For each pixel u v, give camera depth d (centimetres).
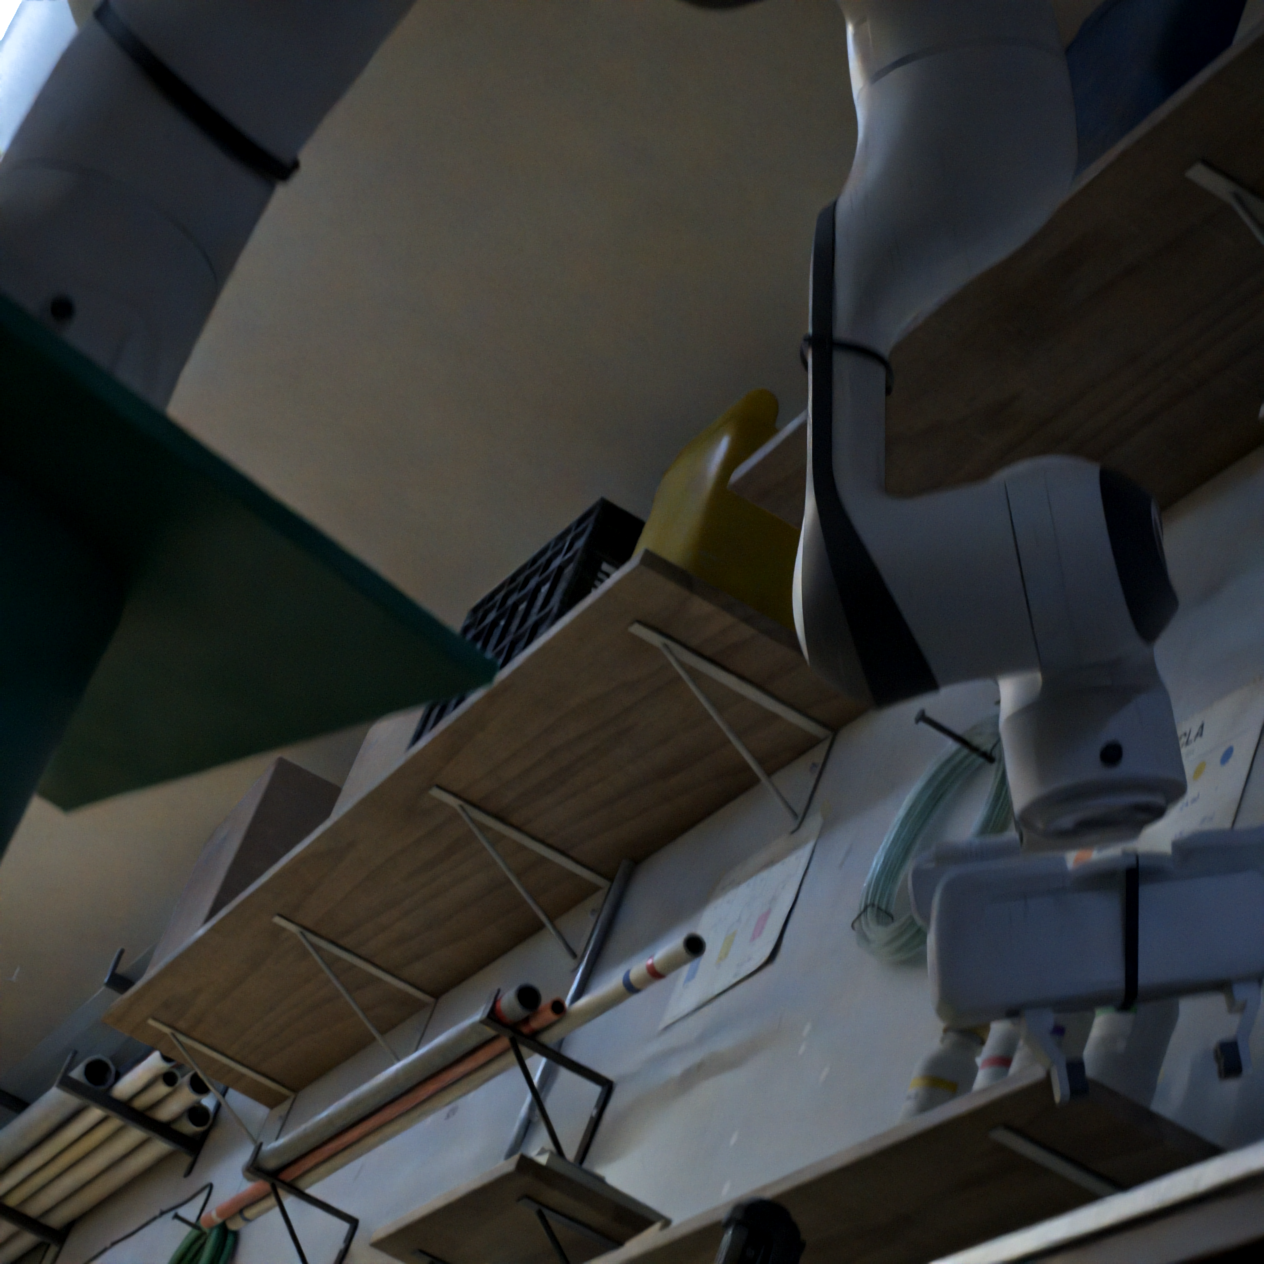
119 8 151.6
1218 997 270.8
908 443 341.4
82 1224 669.3
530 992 398.2
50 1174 648.1
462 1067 416.2
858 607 171.1
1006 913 176.0
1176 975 174.8
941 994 174.3
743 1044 368.6
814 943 364.6
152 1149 615.4
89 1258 644.7
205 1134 601.9
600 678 403.5
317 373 467.7
